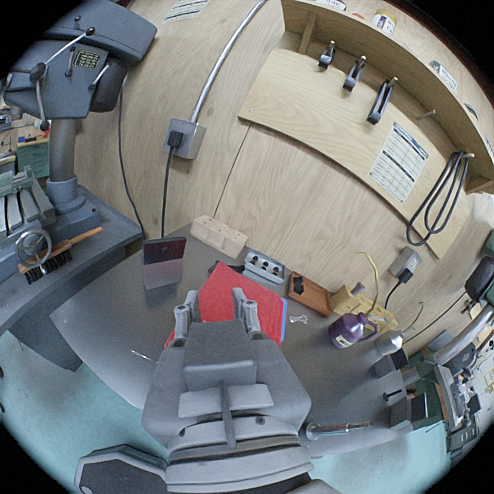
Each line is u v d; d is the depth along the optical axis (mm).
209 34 189
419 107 147
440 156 183
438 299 372
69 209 360
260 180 410
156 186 503
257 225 475
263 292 342
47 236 189
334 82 213
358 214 374
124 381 118
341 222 399
